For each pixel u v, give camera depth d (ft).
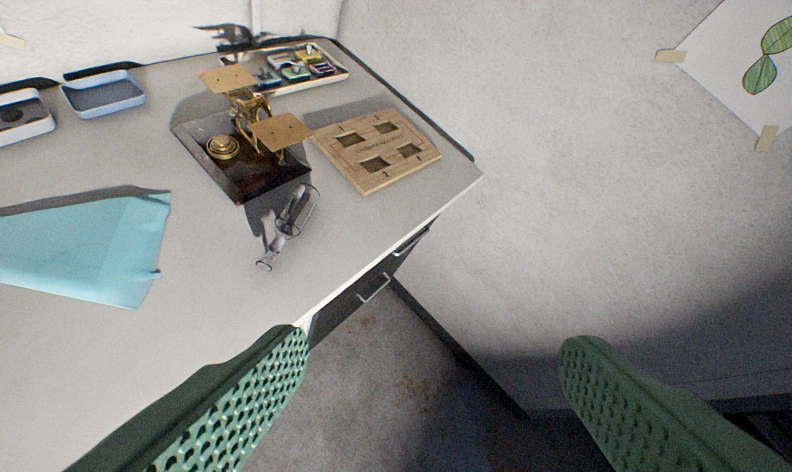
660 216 1.804
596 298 2.448
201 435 0.185
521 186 2.381
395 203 1.866
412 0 2.115
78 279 1.056
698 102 1.391
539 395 3.740
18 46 1.233
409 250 3.403
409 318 4.714
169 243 1.278
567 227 2.297
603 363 0.246
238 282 1.299
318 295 1.396
